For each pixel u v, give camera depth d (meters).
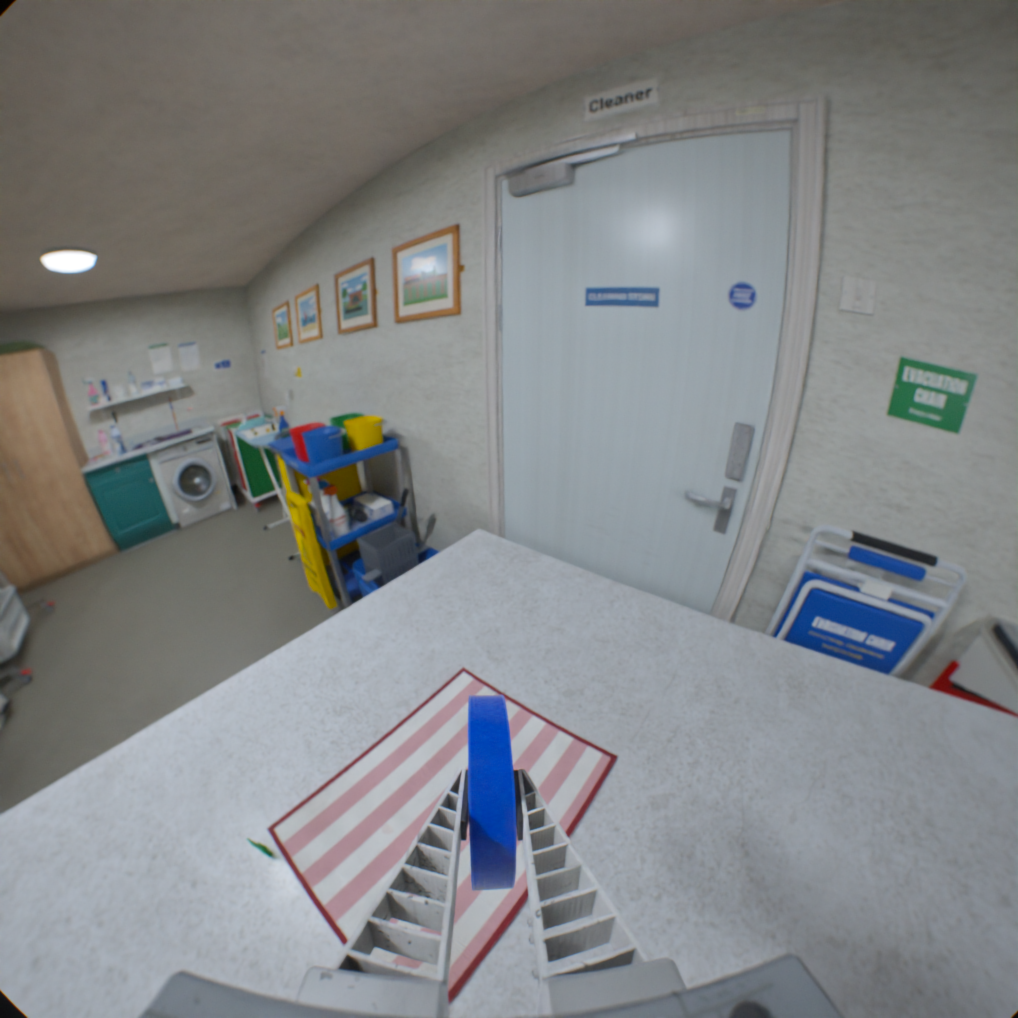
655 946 0.201
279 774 0.358
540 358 1.181
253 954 0.166
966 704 0.345
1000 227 0.305
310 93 0.645
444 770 0.399
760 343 0.753
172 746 0.347
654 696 0.508
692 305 0.823
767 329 0.728
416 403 1.676
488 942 0.212
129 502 2.188
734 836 0.291
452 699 0.508
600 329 1.014
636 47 0.540
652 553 1.183
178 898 0.187
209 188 0.997
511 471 1.452
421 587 0.770
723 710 0.465
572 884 0.074
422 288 1.375
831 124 0.420
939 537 0.582
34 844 0.165
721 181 0.631
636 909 0.237
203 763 0.340
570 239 0.944
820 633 0.745
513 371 1.269
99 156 0.550
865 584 0.649
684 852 0.286
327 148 0.974
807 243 0.570
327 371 2.165
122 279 1.604
